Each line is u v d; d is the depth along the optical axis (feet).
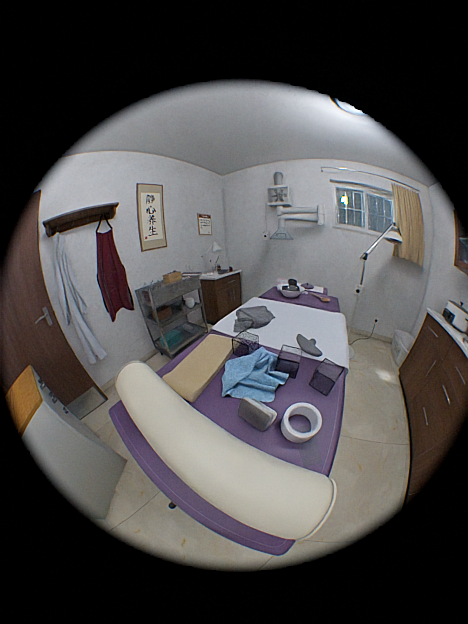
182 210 4.548
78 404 2.187
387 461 1.128
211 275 6.262
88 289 2.657
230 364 1.685
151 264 4.354
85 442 1.004
